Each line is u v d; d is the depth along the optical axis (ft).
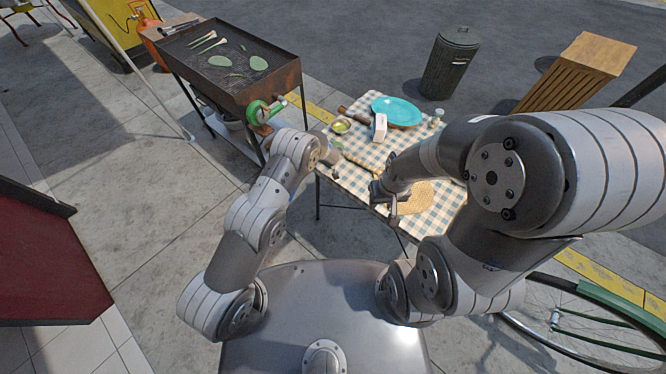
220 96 3.979
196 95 4.846
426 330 4.202
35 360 4.051
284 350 1.472
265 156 5.605
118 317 4.395
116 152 6.708
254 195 1.304
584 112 0.462
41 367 3.996
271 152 1.404
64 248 4.643
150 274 4.818
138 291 4.641
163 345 4.141
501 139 0.507
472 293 0.751
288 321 1.559
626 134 0.406
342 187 2.957
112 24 7.683
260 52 4.474
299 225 5.368
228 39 4.764
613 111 0.458
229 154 6.598
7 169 6.425
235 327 1.256
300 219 5.451
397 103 3.680
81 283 4.251
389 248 5.039
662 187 0.399
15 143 6.973
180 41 4.764
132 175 6.241
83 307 4.026
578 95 5.451
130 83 8.587
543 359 3.947
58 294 3.664
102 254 5.066
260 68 4.117
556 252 0.554
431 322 1.367
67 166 6.449
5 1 9.155
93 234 5.326
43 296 3.428
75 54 9.813
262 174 1.363
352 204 5.649
